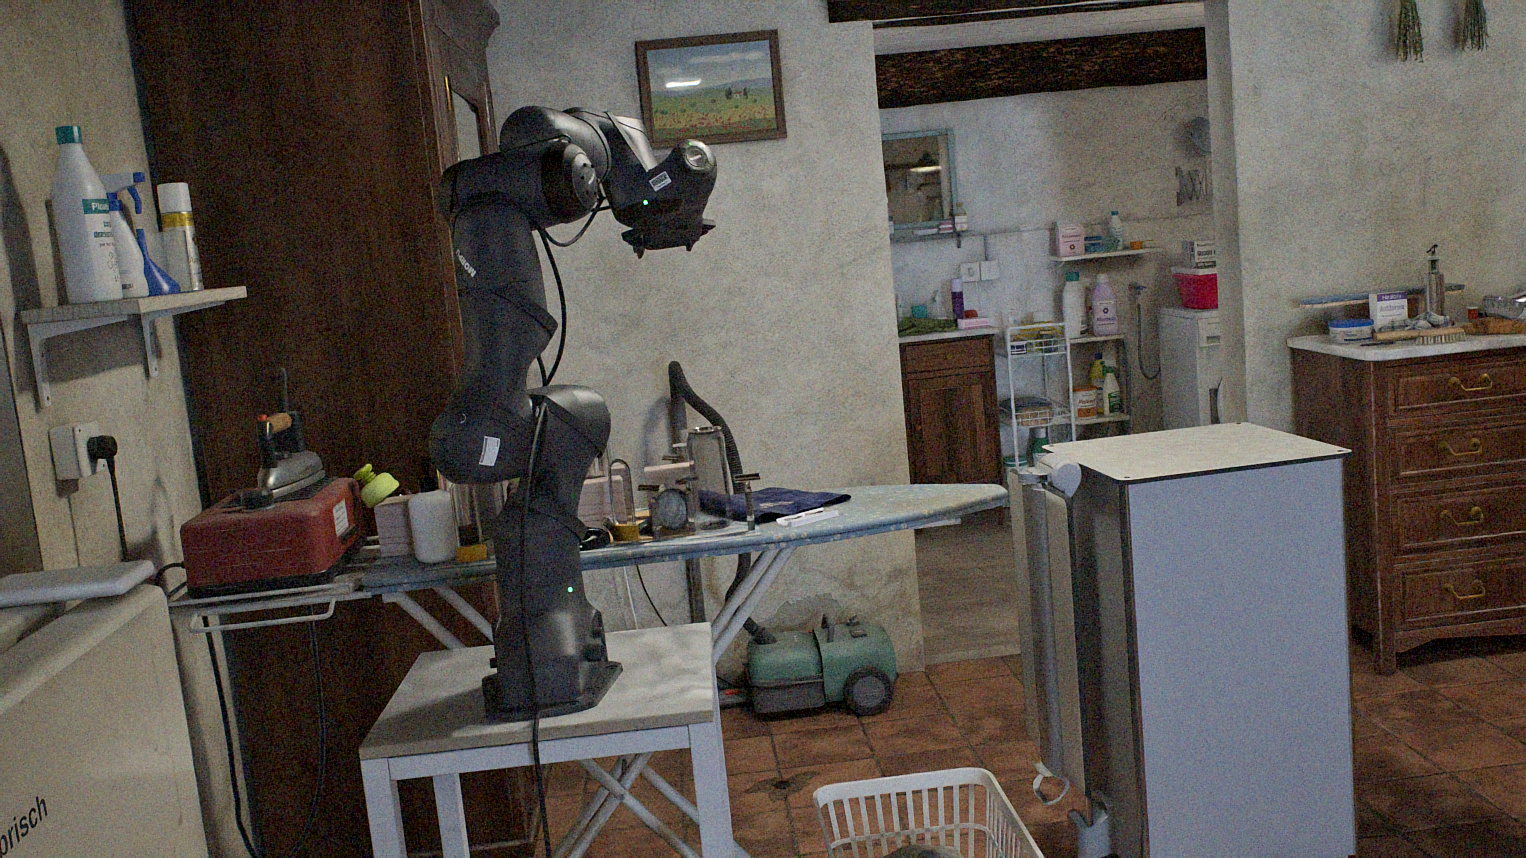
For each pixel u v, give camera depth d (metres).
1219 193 4.247
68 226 2.124
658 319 4.021
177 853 0.950
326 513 2.322
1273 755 2.610
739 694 4.074
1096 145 6.220
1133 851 2.664
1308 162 4.120
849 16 3.939
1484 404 3.751
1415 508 3.770
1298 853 2.644
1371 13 4.076
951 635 4.551
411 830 2.967
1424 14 4.088
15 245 2.141
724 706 4.054
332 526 2.352
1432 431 3.744
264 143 2.752
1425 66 4.109
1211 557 2.540
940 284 6.216
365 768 1.671
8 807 0.730
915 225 6.182
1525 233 4.207
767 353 4.061
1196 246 5.893
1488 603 3.826
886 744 3.674
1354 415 3.832
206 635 2.536
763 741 3.777
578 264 3.982
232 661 2.929
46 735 0.780
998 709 3.849
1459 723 3.458
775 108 3.948
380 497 2.501
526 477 1.676
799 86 3.966
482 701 1.796
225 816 2.792
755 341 4.054
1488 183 4.176
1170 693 2.562
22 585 0.934
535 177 1.795
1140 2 4.086
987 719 3.783
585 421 1.820
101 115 2.536
